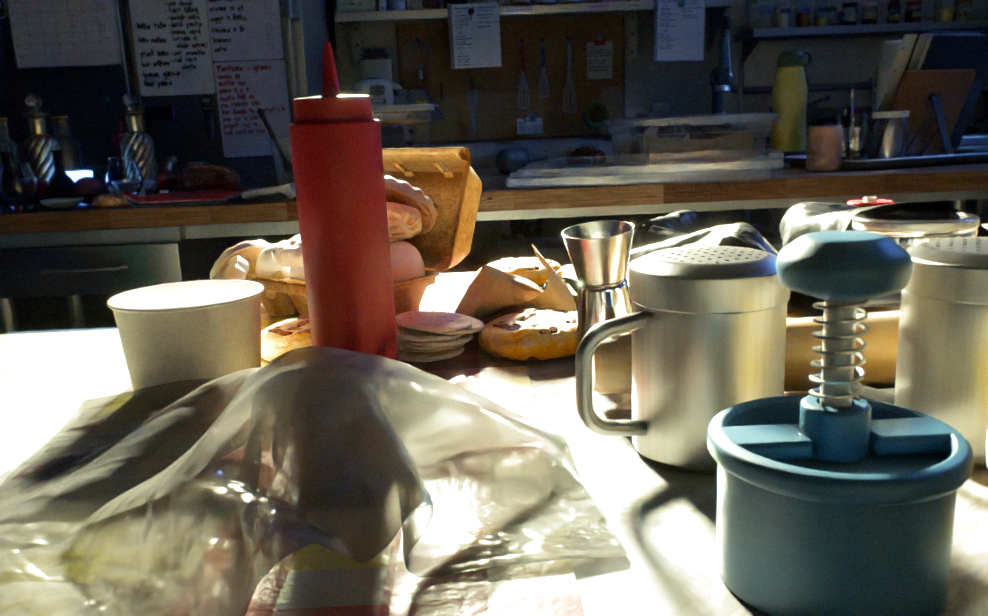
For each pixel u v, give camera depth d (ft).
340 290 1.701
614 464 1.306
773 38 13.480
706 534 1.078
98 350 2.600
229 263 2.375
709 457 1.241
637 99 14.216
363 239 1.693
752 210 14.686
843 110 6.782
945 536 0.863
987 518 1.089
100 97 10.901
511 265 2.670
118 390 1.793
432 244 2.560
